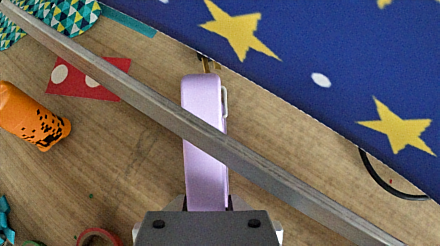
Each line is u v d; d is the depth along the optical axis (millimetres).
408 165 100
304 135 264
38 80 282
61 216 245
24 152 261
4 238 230
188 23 108
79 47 81
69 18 294
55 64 285
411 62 59
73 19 293
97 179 255
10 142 264
